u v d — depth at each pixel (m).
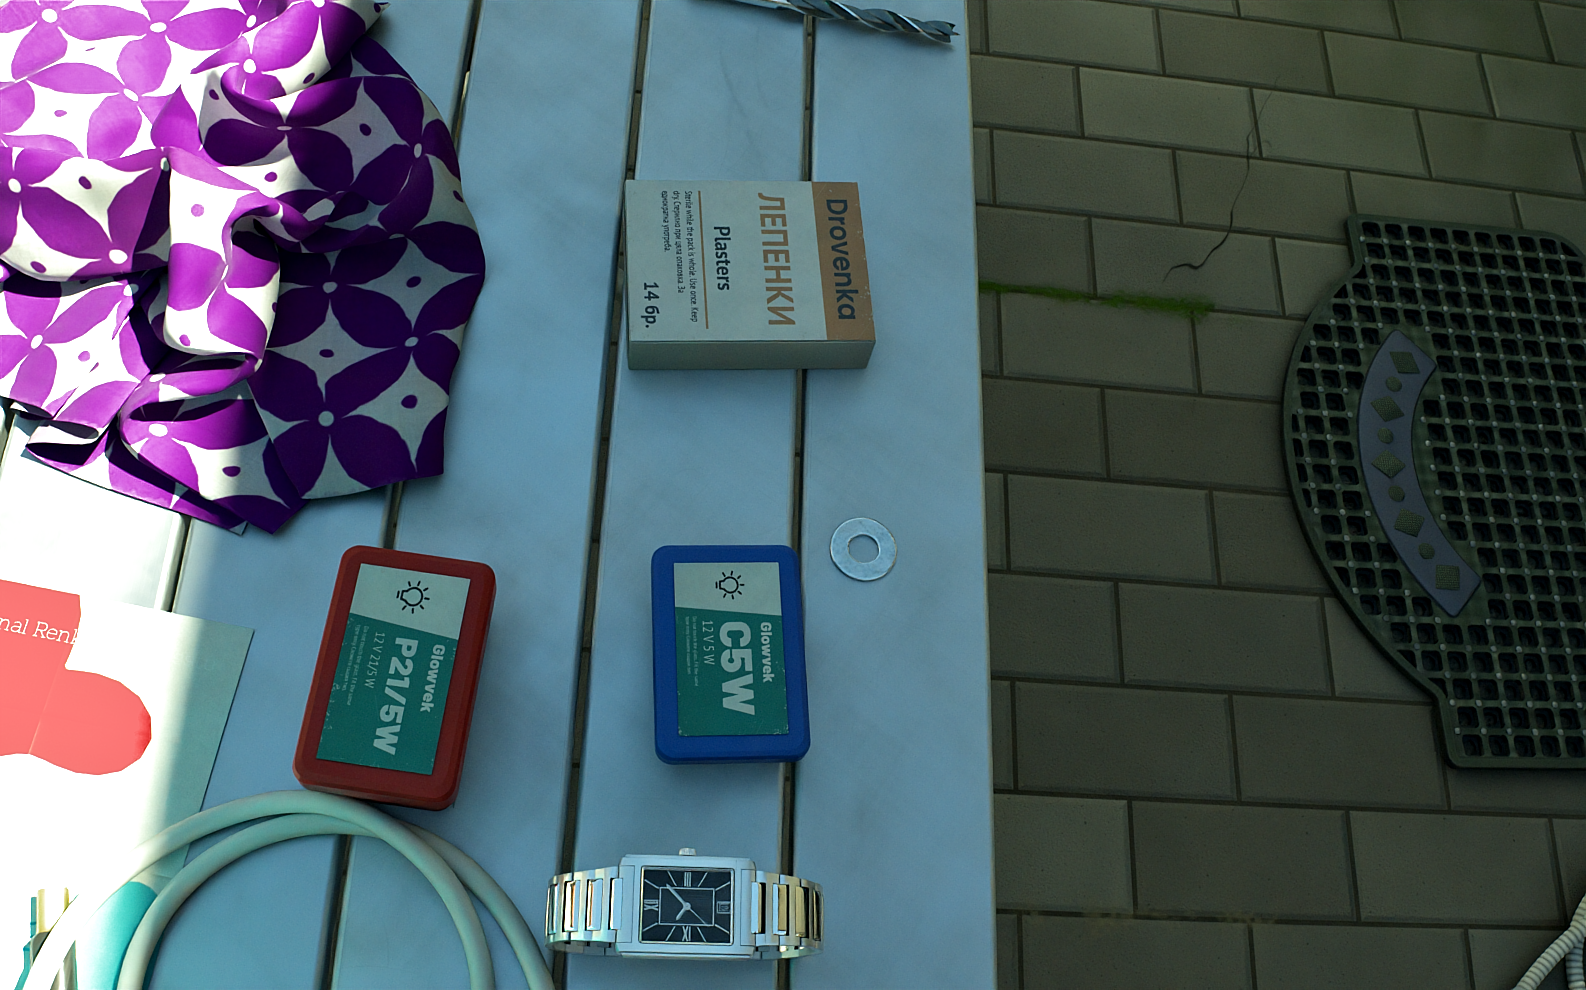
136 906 0.471
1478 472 1.422
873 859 0.507
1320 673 1.324
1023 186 1.519
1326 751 1.292
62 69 0.589
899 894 0.503
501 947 0.481
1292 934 1.219
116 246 0.543
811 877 0.502
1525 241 1.564
